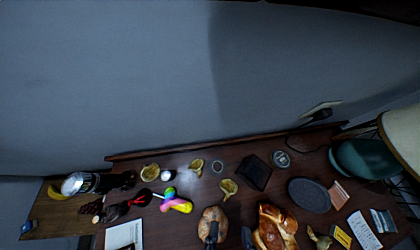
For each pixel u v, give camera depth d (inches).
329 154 15.60
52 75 3.77
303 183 11.65
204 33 3.50
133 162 14.46
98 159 15.72
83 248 27.26
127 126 8.19
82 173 7.57
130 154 13.36
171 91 5.65
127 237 10.46
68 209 19.54
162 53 3.85
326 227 11.39
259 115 10.42
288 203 12.65
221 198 12.76
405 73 7.66
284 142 16.92
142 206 11.90
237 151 15.89
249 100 7.68
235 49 4.16
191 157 15.17
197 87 5.70
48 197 20.23
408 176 25.96
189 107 7.26
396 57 5.78
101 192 9.32
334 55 5.09
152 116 7.51
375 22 3.78
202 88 5.83
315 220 11.76
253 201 12.69
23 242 17.25
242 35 3.73
